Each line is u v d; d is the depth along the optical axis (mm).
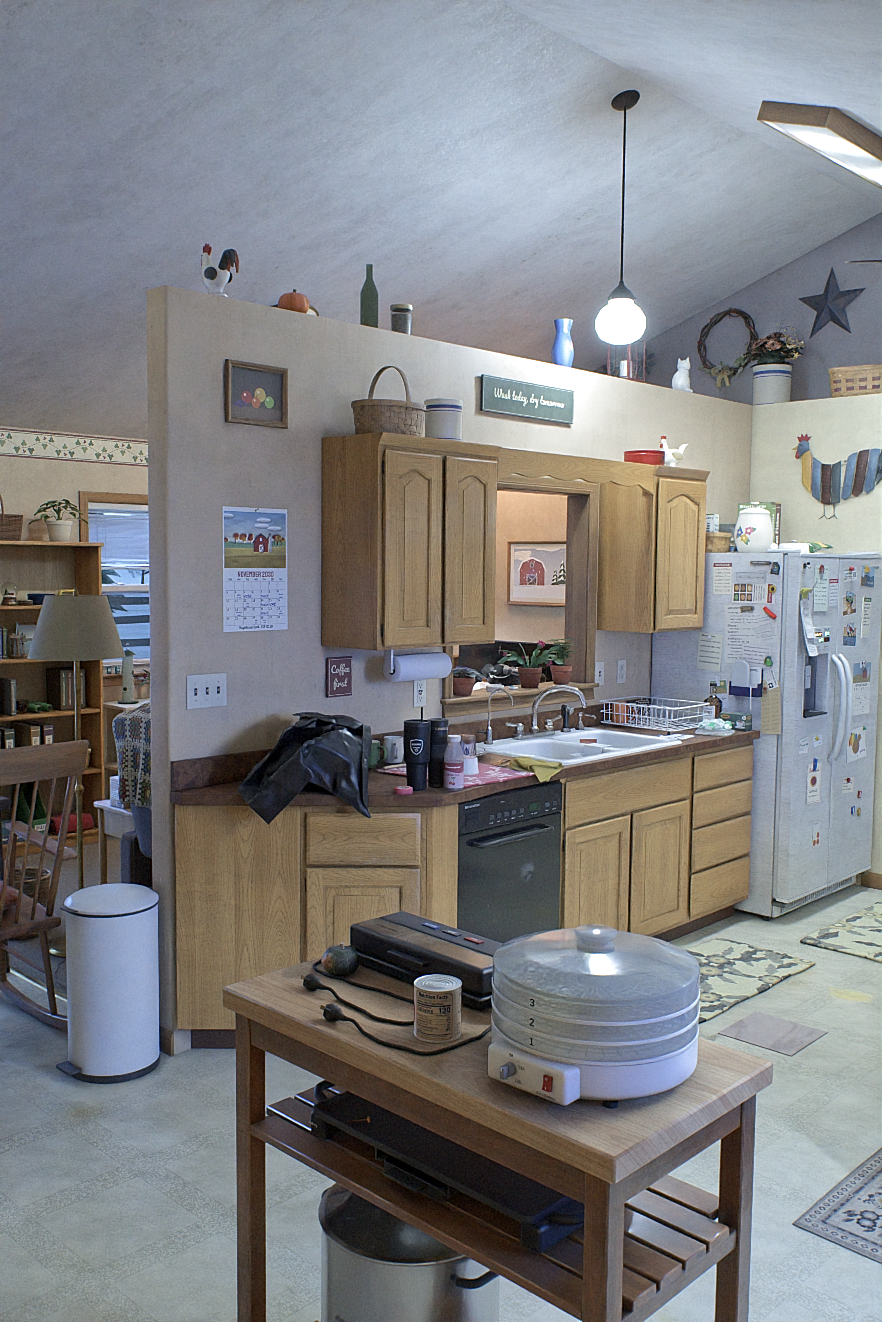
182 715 3929
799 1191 3154
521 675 5285
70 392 6473
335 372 4311
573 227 5921
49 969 4196
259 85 4312
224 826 3902
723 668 5627
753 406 6479
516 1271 1744
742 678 5512
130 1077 3785
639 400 5704
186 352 3848
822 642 5529
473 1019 2053
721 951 5088
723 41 3912
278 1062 3938
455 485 4337
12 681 6560
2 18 3714
